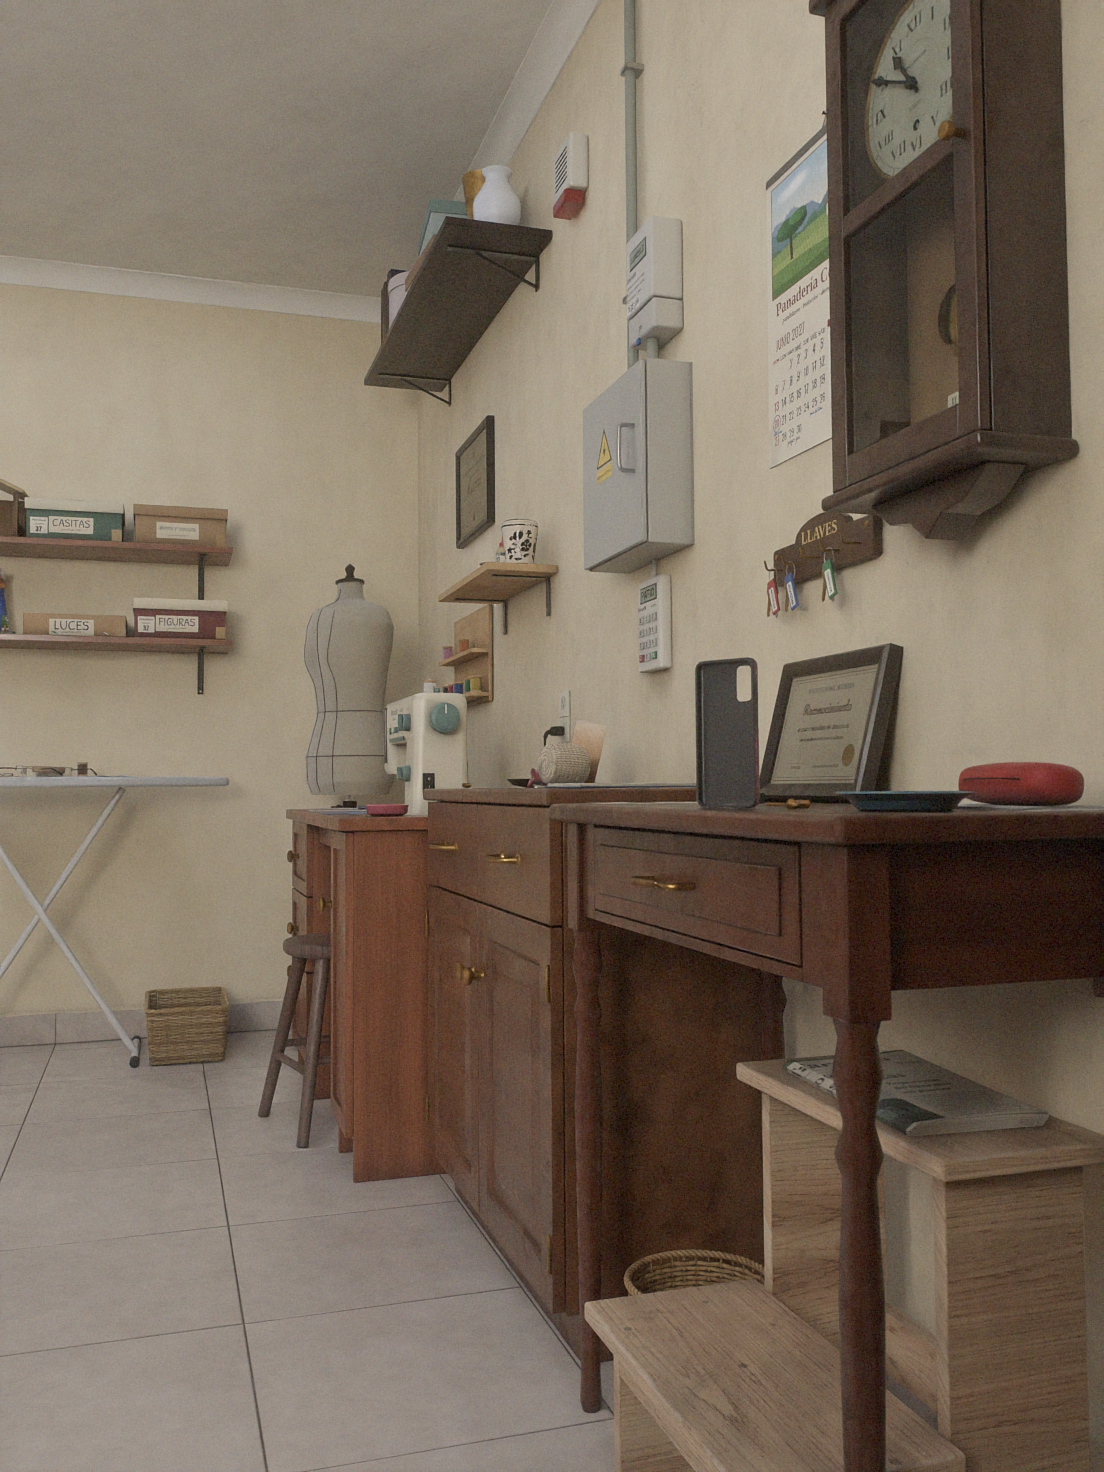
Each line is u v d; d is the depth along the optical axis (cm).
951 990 143.4
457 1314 192.8
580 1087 163.9
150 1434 157.6
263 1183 257.2
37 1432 158.3
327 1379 171.9
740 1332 129.5
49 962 399.7
